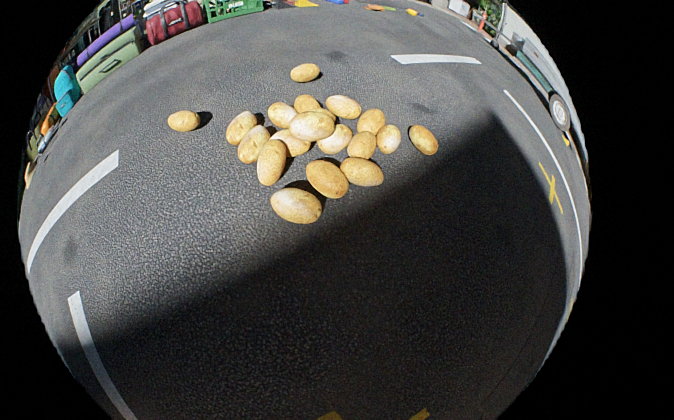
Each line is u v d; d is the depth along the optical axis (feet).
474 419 0.607
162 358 0.985
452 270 1.337
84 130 1.938
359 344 1.127
